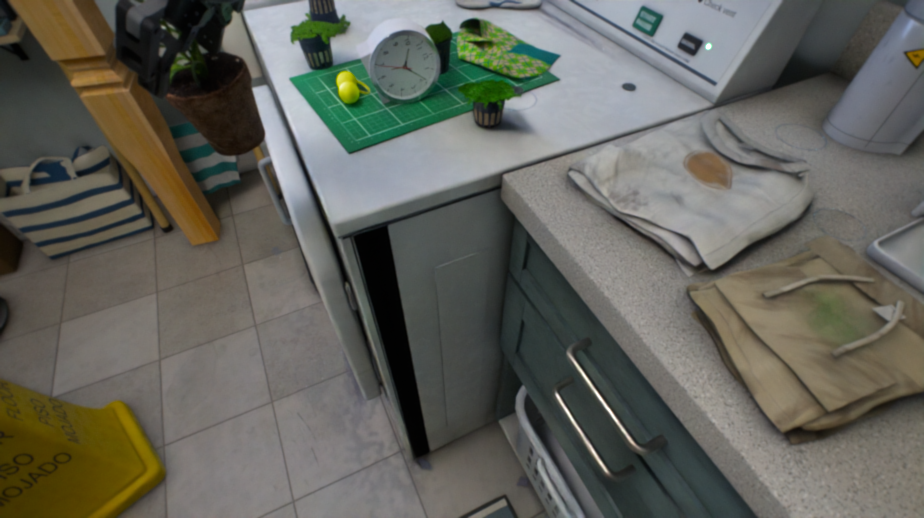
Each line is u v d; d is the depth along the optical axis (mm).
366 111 625
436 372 859
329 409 1298
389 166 548
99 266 1658
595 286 430
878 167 541
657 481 490
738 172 507
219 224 1788
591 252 454
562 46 762
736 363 355
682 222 451
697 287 407
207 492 1155
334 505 1133
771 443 330
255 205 1872
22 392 980
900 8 603
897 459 322
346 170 543
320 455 1214
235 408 1300
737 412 345
